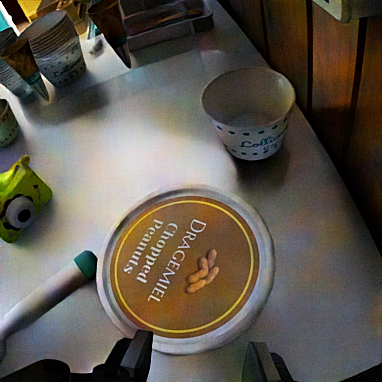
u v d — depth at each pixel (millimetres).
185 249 202
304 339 254
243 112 404
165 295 188
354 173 312
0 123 473
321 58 295
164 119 441
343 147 325
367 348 232
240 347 265
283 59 408
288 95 340
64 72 529
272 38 416
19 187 366
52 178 434
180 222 213
